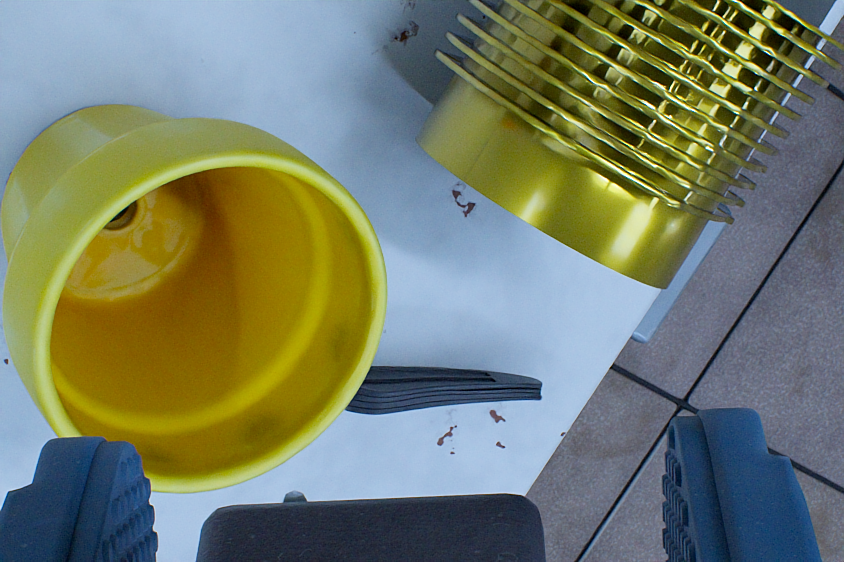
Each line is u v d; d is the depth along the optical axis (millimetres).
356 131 714
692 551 251
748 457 262
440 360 765
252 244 672
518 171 646
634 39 637
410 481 780
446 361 766
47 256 583
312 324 651
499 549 199
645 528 2002
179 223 688
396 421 767
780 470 259
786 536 247
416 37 710
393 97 715
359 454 765
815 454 2059
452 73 721
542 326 778
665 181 649
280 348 654
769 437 2025
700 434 268
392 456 772
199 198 686
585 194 644
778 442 2032
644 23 636
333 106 706
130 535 272
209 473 626
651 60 628
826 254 1967
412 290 748
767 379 1996
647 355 1922
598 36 639
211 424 647
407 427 770
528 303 771
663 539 291
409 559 198
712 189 664
